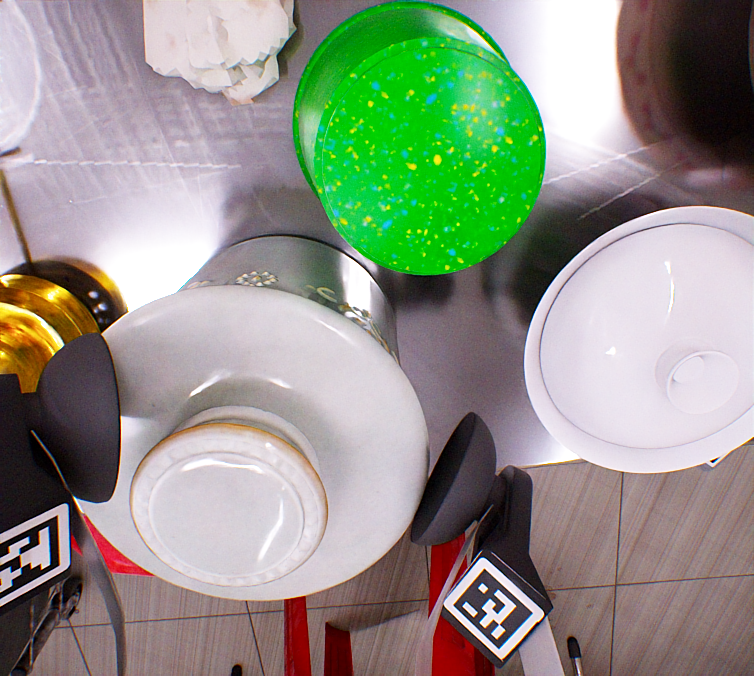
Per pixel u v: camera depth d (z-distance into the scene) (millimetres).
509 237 135
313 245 230
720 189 231
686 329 190
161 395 161
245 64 192
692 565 1270
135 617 1320
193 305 154
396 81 119
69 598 1201
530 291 247
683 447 225
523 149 124
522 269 243
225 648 1355
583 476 1184
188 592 1293
